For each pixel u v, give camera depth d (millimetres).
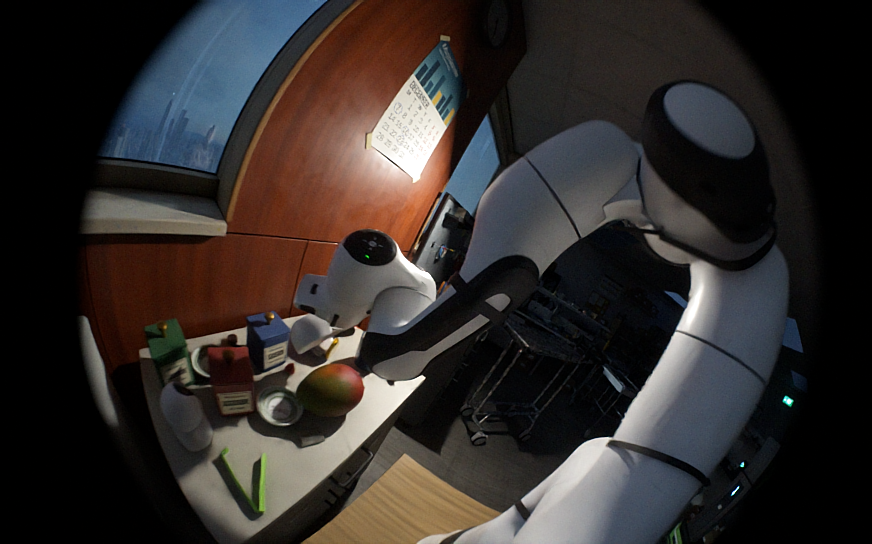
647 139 87
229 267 331
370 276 257
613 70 638
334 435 321
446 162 948
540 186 171
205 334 302
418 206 958
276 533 136
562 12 437
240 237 332
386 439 1095
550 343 1418
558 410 2260
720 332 66
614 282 4247
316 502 291
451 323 209
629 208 153
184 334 240
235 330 370
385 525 226
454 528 263
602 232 3282
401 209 857
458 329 217
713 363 64
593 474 99
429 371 1112
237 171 266
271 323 363
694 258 108
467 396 1893
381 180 664
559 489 127
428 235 1071
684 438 60
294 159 365
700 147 50
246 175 282
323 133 389
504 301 200
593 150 143
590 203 161
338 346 573
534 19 568
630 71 563
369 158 564
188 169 241
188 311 247
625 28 321
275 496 146
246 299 405
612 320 4294
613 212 164
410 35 354
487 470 1141
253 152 269
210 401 194
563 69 866
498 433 1555
